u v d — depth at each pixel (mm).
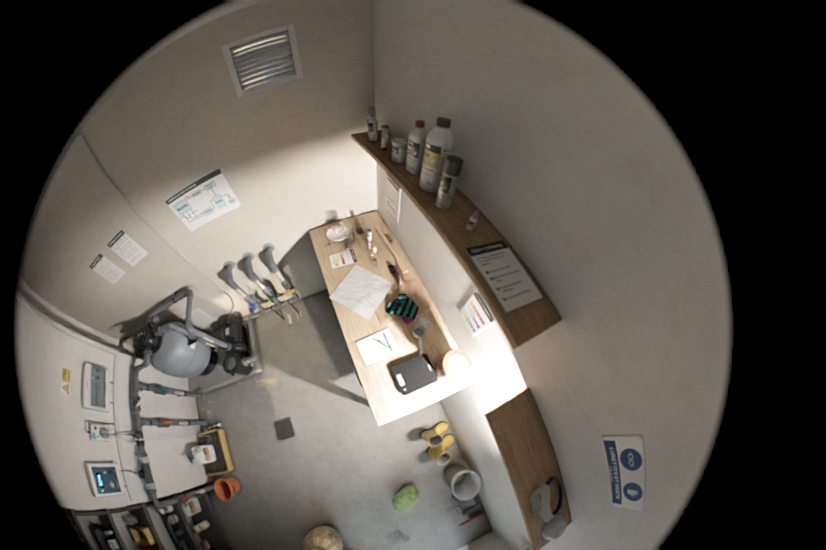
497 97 280
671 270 116
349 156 1065
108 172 324
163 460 1085
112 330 1152
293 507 1490
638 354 228
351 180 1235
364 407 1842
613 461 281
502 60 175
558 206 326
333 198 1319
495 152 406
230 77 376
